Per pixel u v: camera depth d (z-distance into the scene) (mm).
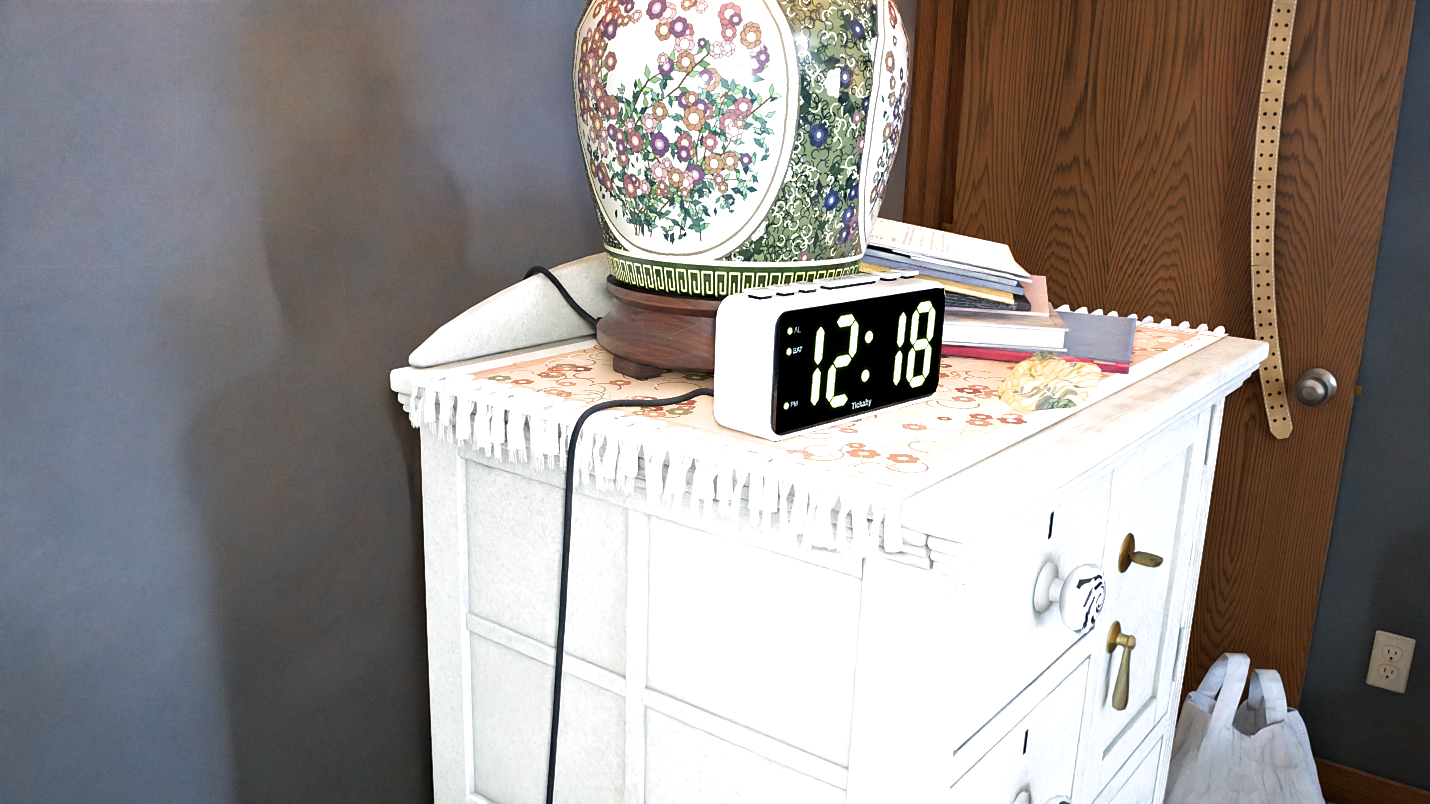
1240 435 2211
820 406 695
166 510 1212
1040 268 2389
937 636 634
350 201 1324
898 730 656
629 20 741
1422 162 2052
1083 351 914
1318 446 2130
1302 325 2109
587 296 958
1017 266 999
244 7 1180
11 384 1066
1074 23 2255
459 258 1465
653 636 770
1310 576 2179
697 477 664
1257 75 2077
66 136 1065
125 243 1128
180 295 1183
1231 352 991
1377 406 2171
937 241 1050
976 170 2433
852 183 776
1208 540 2283
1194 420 981
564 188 1586
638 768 796
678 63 727
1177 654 1079
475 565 868
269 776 1373
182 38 1135
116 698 1203
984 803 744
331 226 1310
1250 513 2225
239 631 1308
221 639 1291
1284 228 2098
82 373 1117
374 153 1337
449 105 1409
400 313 1408
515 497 827
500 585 855
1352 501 2227
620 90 753
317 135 1275
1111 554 860
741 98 726
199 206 1182
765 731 726
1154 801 1125
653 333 808
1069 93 2287
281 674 1363
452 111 1414
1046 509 701
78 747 1178
